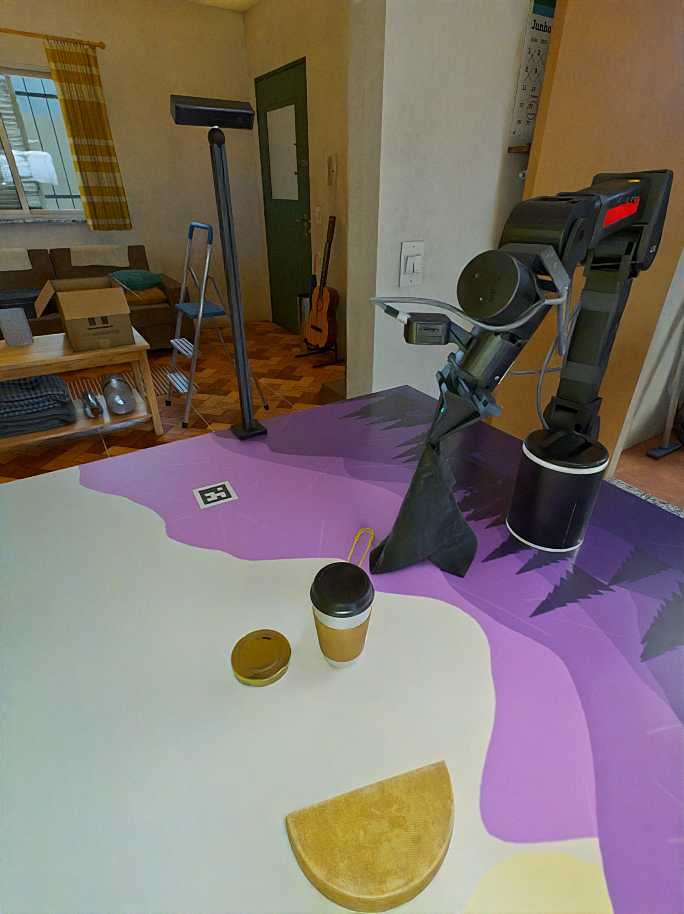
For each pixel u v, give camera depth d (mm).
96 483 823
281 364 3924
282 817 388
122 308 2345
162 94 3932
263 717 460
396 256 1298
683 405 2838
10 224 3759
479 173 1332
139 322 3770
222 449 932
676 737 447
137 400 2865
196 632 547
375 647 530
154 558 656
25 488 809
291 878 354
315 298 3855
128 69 3755
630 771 420
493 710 467
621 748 437
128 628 552
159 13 3719
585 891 350
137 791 405
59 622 560
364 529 714
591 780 414
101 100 3629
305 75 3477
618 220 548
